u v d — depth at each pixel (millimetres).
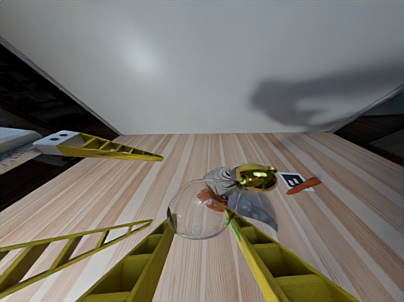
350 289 183
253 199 329
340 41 296
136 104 576
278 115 540
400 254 210
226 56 352
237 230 51
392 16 252
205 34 311
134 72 428
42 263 252
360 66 338
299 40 302
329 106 468
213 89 456
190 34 315
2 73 1172
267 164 445
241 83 422
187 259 233
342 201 300
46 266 247
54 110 1561
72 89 533
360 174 364
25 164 1349
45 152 77
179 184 404
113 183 441
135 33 326
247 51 335
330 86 398
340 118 517
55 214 352
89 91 533
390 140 1215
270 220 267
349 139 1499
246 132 686
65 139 81
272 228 264
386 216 262
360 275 194
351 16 258
